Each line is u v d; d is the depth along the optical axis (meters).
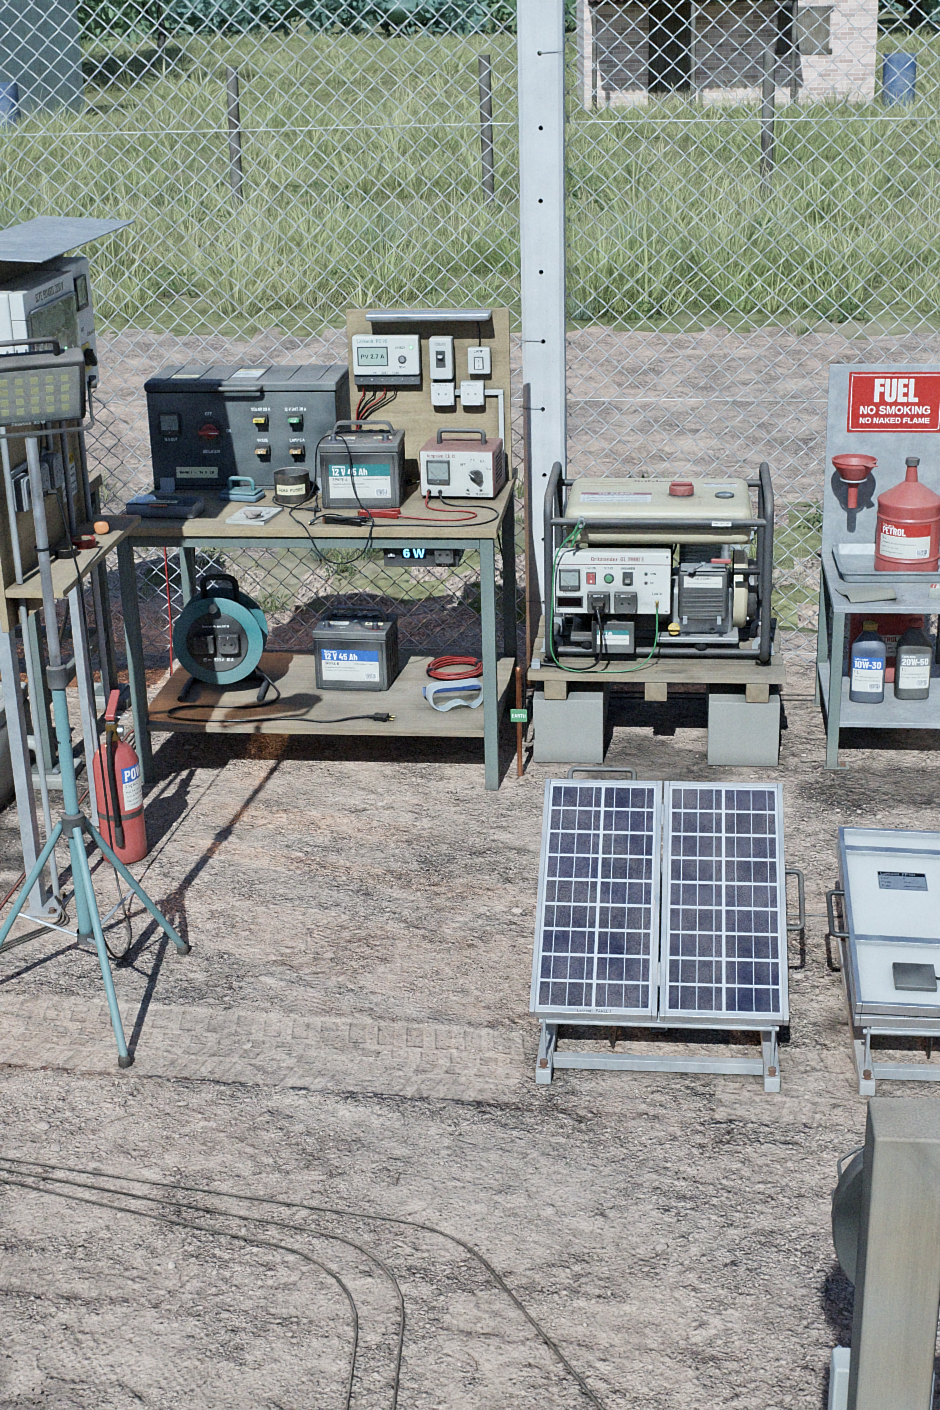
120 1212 3.267
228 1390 2.840
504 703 5.100
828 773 4.993
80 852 3.763
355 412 5.106
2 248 3.867
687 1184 3.302
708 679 4.969
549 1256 3.124
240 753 5.232
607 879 3.772
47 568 3.593
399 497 4.876
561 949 3.677
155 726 4.990
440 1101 3.569
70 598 4.610
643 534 4.920
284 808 4.872
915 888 3.818
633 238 14.232
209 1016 3.888
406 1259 3.127
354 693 5.171
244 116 30.857
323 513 4.855
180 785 5.032
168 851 4.646
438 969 4.052
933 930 3.708
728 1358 2.878
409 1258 3.129
